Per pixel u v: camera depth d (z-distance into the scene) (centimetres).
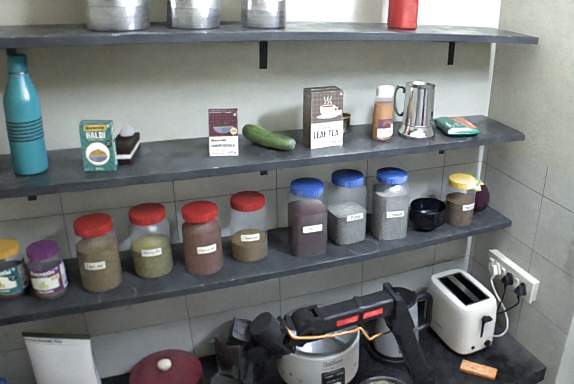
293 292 159.3
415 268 184.4
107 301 105.0
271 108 138.5
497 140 155.1
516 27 164.3
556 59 150.1
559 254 154.5
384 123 139.8
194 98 126.2
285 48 135.7
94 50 109.4
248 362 111.0
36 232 112.2
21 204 108.6
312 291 163.2
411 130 144.1
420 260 184.6
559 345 156.1
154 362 128.3
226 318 148.7
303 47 138.4
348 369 140.3
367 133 146.5
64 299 102.5
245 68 131.3
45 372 109.1
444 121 155.5
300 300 161.6
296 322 111.4
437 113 169.4
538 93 158.1
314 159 124.2
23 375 118.1
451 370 155.3
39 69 103.6
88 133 98.4
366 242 147.3
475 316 158.4
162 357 130.8
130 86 116.4
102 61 111.2
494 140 154.4
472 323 158.5
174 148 119.7
